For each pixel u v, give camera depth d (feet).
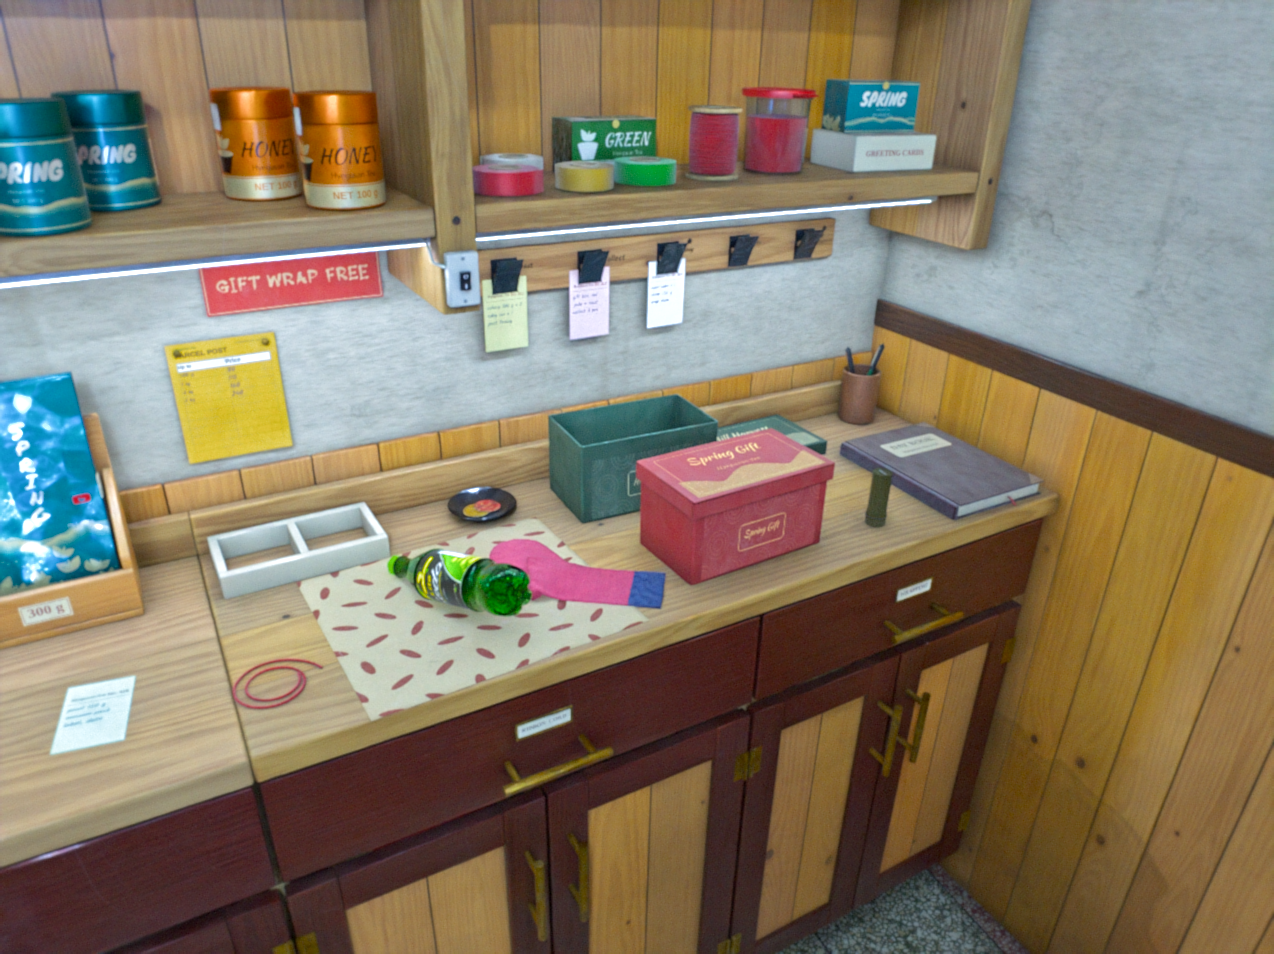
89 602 3.364
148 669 3.195
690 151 3.950
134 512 3.758
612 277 4.444
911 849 5.443
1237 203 3.635
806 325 5.292
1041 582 4.860
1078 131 4.174
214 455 3.854
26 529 3.321
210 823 2.845
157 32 3.138
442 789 3.287
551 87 3.932
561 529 4.176
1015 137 4.472
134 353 3.551
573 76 3.962
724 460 3.924
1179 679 4.257
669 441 4.258
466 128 3.115
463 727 3.219
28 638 3.301
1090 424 4.405
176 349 3.613
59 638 3.341
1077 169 4.220
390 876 3.331
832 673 4.322
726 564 3.830
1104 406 4.307
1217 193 3.695
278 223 2.944
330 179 3.038
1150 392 4.120
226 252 2.899
